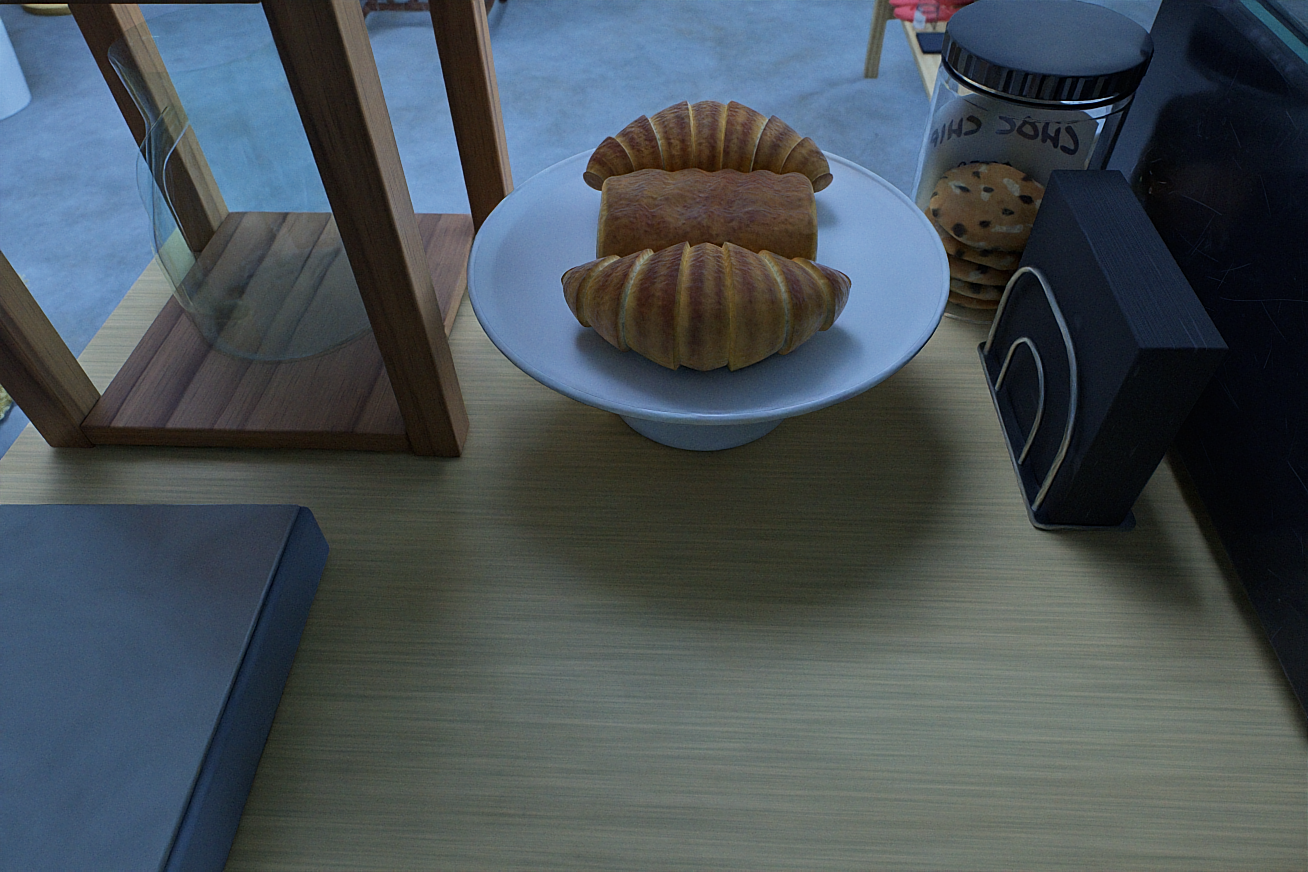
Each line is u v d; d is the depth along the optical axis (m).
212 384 0.522
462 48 0.528
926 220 0.483
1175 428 0.401
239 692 0.362
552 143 2.564
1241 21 0.424
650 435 0.506
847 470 0.491
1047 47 0.470
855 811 0.363
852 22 3.120
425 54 3.010
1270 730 0.383
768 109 2.681
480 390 0.542
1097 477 0.429
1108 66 0.452
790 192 0.442
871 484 0.484
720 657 0.413
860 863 0.349
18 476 0.501
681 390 0.405
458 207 2.336
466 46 0.527
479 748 0.385
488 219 0.493
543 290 0.460
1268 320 0.397
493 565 0.452
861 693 0.399
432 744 0.386
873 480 0.486
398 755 0.383
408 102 2.764
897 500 0.475
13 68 2.723
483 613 0.432
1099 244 0.418
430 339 0.441
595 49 3.008
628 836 0.358
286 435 0.496
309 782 0.376
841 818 0.361
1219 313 0.434
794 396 0.401
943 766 0.375
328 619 0.431
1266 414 0.397
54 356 0.480
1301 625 0.371
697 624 0.425
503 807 0.367
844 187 0.523
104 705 0.354
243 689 0.364
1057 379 0.453
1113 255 0.412
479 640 0.422
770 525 0.466
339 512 0.478
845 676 0.404
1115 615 0.424
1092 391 0.412
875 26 2.689
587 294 0.404
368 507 0.480
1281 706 0.390
